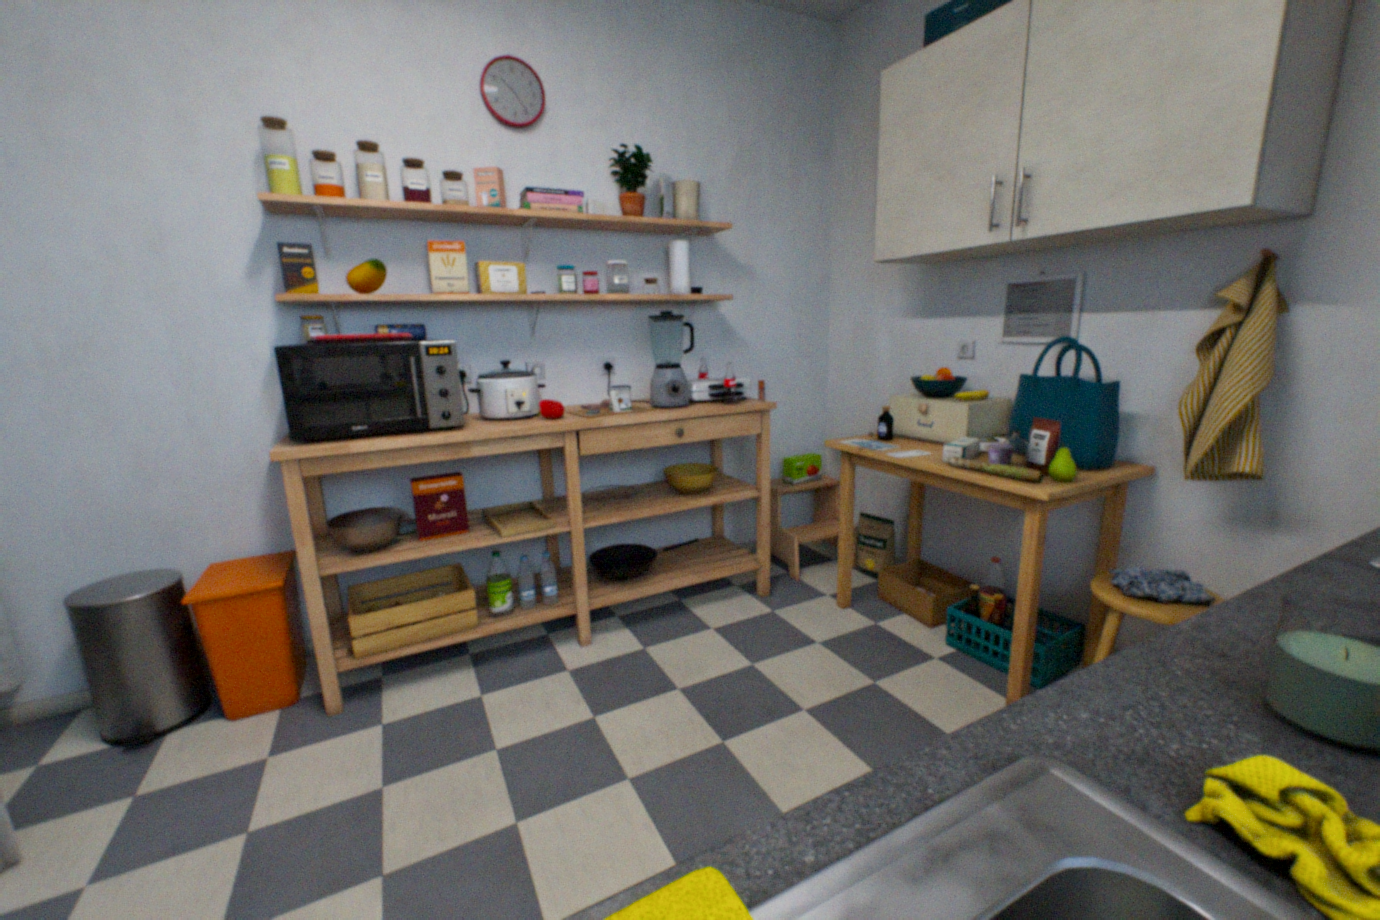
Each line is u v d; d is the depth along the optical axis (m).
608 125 2.462
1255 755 0.419
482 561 2.552
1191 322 1.764
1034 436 1.829
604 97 2.434
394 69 2.088
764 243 2.909
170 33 1.810
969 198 1.983
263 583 1.881
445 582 2.367
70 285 1.810
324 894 1.317
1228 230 1.662
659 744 1.763
